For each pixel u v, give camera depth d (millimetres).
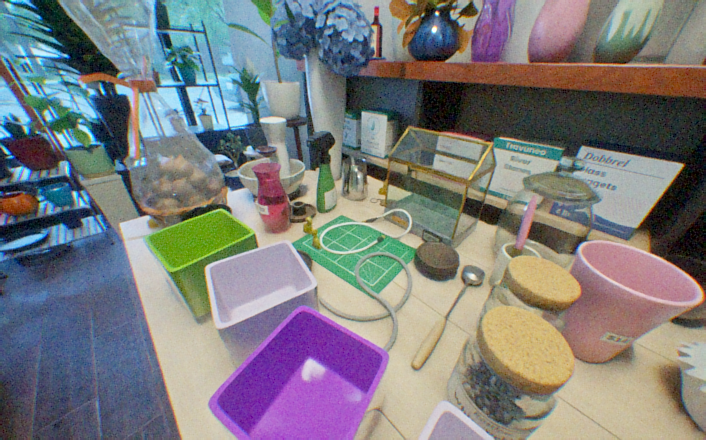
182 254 433
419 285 465
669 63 553
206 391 306
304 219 632
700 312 378
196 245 447
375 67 765
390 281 471
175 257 426
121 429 854
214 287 319
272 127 668
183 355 342
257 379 248
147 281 454
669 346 375
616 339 308
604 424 289
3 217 1386
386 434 275
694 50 525
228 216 443
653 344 377
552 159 568
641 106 591
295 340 292
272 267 398
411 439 272
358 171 691
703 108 532
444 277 485
